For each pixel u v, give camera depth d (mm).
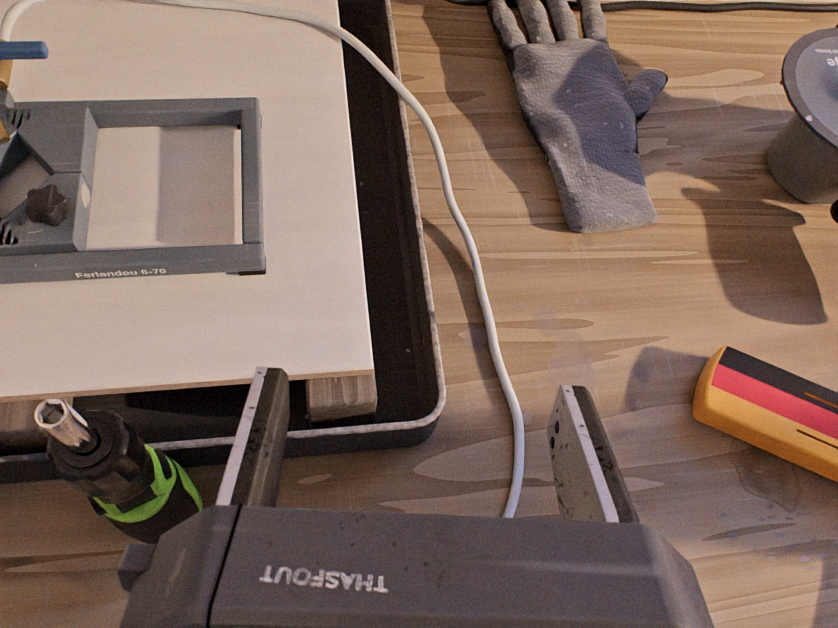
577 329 465
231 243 400
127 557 141
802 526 422
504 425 431
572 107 519
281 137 437
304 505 397
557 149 506
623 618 128
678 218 515
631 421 441
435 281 470
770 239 515
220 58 460
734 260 503
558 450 202
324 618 123
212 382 367
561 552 138
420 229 433
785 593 404
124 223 398
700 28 608
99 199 404
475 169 515
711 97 572
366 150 506
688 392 453
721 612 395
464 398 436
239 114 423
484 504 408
